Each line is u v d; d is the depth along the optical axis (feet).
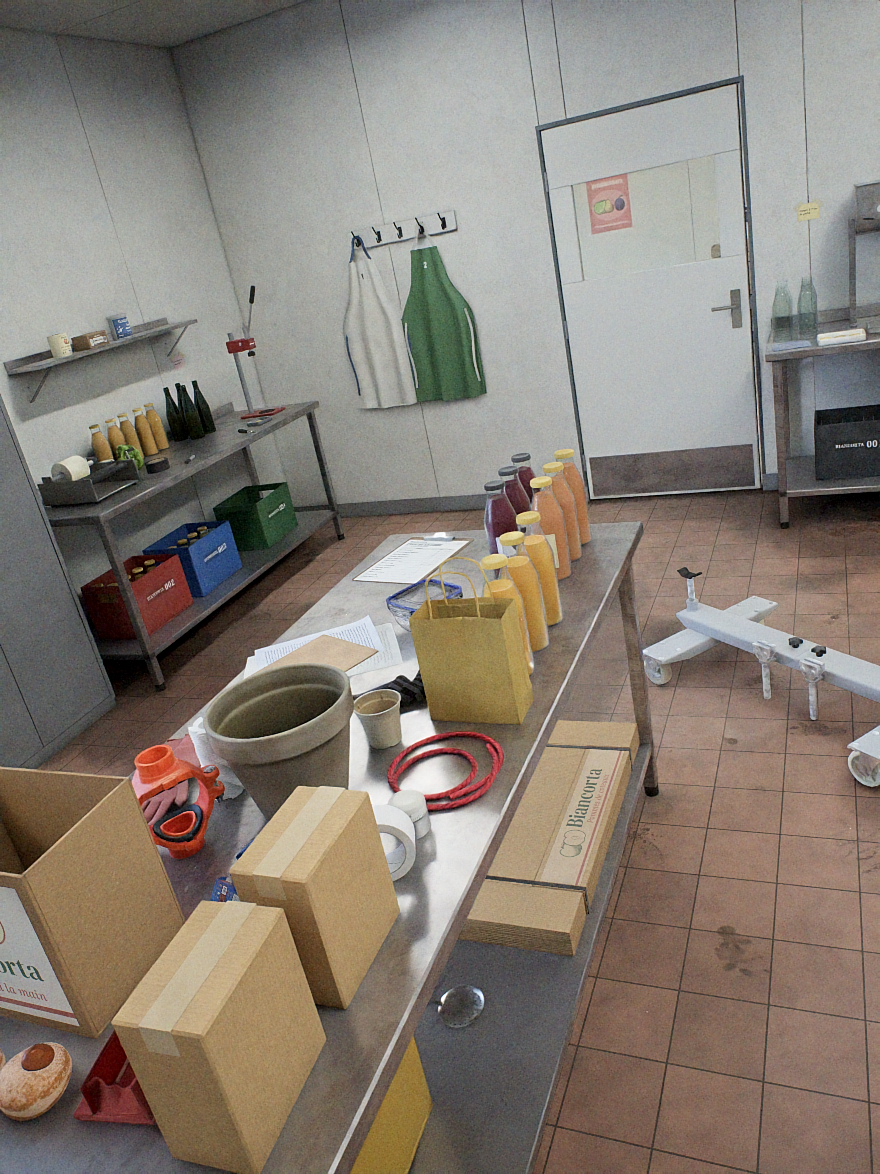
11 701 11.982
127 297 16.210
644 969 7.240
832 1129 5.788
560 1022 6.163
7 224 13.880
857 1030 6.387
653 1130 6.012
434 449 18.975
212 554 15.765
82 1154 3.326
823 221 14.615
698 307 15.881
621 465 17.625
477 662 5.395
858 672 9.385
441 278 17.164
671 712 10.571
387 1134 5.157
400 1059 3.559
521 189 16.123
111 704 13.657
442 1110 5.731
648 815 8.961
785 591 12.844
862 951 6.990
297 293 18.612
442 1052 6.128
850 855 7.937
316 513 18.909
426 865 4.434
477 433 18.456
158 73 17.102
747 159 14.628
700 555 14.603
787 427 15.923
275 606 16.236
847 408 15.103
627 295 16.237
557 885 7.042
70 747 12.750
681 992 6.970
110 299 15.826
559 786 8.214
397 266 17.577
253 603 16.596
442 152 16.355
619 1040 6.689
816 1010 6.597
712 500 16.836
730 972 7.051
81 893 3.761
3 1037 3.937
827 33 13.561
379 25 15.835
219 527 15.987
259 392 19.867
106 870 3.891
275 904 3.569
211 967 3.112
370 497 20.071
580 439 17.685
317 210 17.694
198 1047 2.872
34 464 14.242
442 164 16.444
